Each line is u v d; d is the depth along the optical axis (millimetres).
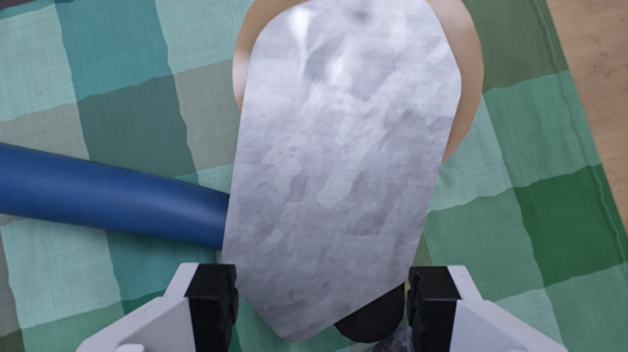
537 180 251
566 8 264
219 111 252
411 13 188
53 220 206
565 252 246
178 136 250
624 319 242
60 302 239
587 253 246
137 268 242
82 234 243
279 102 187
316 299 185
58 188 199
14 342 236
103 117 251
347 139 187
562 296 243
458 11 194
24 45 255
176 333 104
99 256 242
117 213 200
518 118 255
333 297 185
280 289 185
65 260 242
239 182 186
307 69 187
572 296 243
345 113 187
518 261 245
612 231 248
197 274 114
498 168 251
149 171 248
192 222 201
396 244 186
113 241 243
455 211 248
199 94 254
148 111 252
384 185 186
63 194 199
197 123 251
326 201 186
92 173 204
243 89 192
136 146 249
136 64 255
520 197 249
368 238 186
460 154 252
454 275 113
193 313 107
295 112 187
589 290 244
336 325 188
